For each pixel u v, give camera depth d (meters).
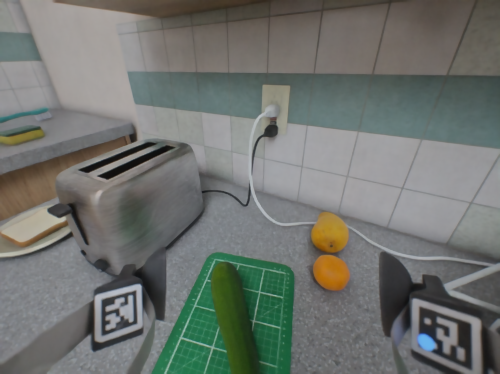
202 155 0.750
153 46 0.664
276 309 0.362
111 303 0.094
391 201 0.494
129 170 0.394
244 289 0.394
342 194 0.548
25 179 0.656
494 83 0.342
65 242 0.511
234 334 0.295
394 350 0.067
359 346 0.315
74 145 0.708
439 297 0.081
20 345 0.327
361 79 0.429
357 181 0.515
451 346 0.075
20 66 0.999
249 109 0.583
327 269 0.370
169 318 0.356
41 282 0.420
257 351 0.311
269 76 0.519
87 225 0.368
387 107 0.426
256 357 0.281
